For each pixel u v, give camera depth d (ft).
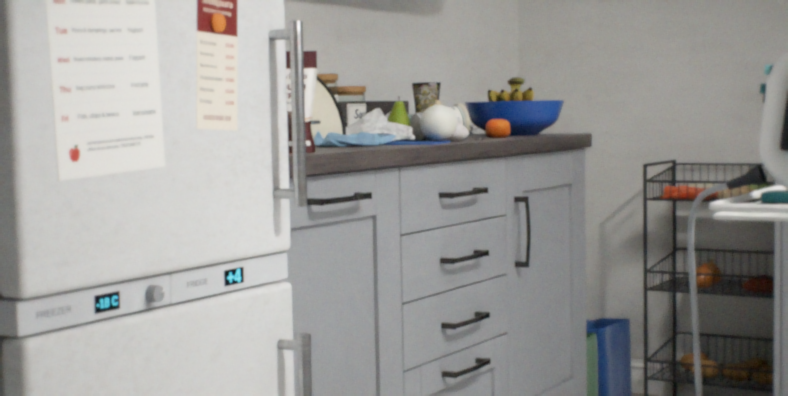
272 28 6.739
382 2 11.854
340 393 7.983
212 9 6.299
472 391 9.567
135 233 5.860
